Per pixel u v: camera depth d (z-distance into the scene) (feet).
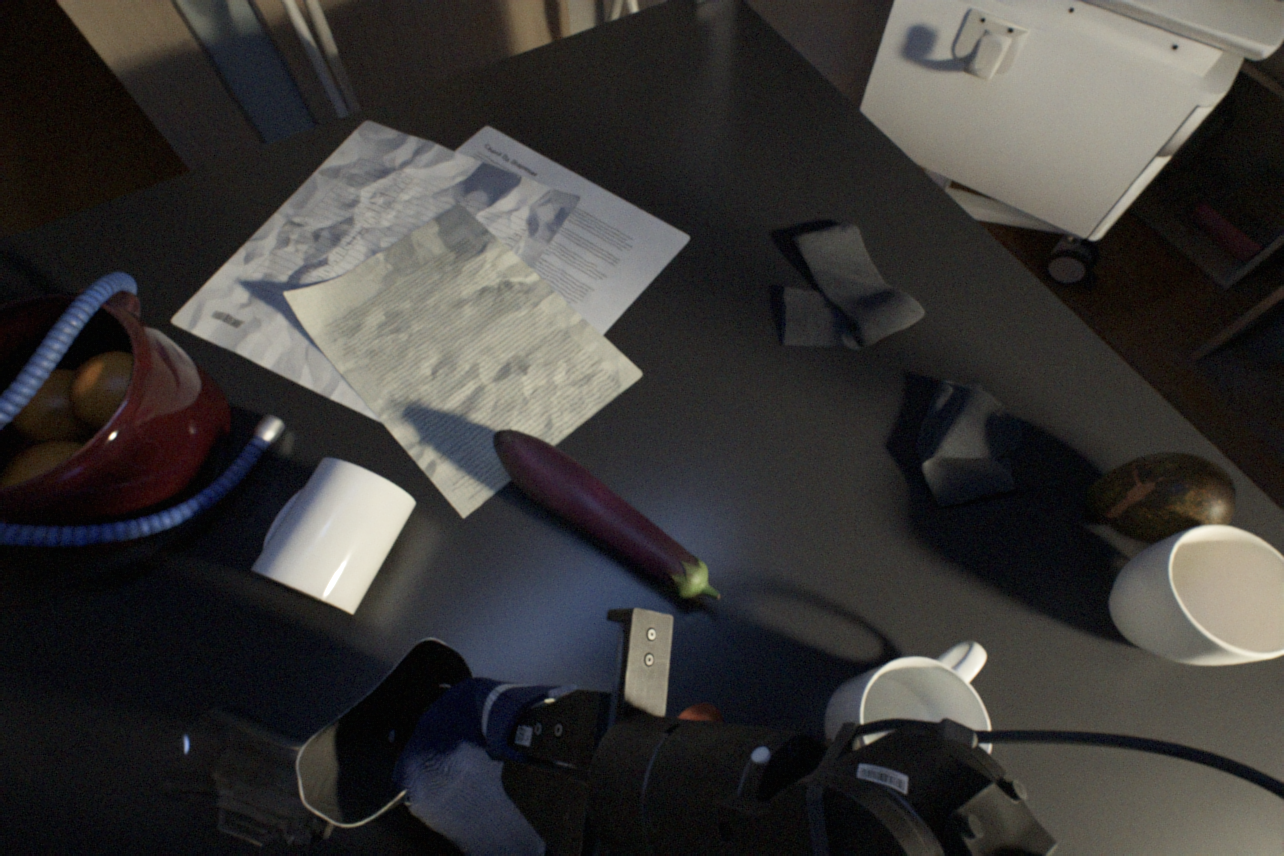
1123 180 3.015
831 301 2.214
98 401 1.716
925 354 2.153
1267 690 1.705
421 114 2.655
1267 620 1.576
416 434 2.025
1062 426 2.038
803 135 2.598
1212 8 2.496
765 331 2.194
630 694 1.030
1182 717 1.677
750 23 2.905
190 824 1.579
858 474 1.970
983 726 1.393
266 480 1.965
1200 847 1.554
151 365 1.719
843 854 0.622
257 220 2.411
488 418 2.050
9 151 6.085
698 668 1.731
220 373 2.127
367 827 1.576
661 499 1.936
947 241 2.361
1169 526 1.679
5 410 1.565
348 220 2.399
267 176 2.508
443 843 1.561
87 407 1.720
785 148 2.567
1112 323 5.223
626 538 1.752
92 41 3.766
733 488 1.951
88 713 1.686
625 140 2.588
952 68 3.080
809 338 2.169
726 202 2.445
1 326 1.818
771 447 2.009
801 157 2.546
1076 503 1.928
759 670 1.728
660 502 1.932
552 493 1.807
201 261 2.329
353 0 4.266
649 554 1.731
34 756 1.644
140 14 3.779
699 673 1.726
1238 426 4.824
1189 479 1.653
